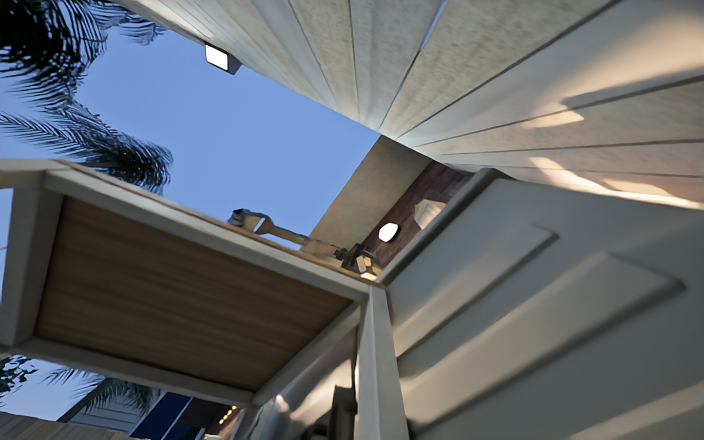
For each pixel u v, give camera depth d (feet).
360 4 0.815
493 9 0.600
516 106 1.025
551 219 0.597
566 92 0.788
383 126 3.015
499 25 0.641
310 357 1.245
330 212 7.518
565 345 0.405
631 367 0.331
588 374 0.364
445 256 0.911
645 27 0.482
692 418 0.263
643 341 0.336
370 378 0.653
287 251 1.035
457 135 1.888
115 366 1.335
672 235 0.380
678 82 0.580
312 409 1.060
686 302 0.324
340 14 0.938
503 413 0.429
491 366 0.490
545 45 0.651
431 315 0.754
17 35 7.940
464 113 1.370
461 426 0.477
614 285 0.397
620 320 0.371
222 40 2.363
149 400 14.973
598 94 0.730
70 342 1.322
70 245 1.018
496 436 0.417
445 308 0.718
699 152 0.778
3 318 1.111
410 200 6.125
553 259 0.527
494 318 0.564
